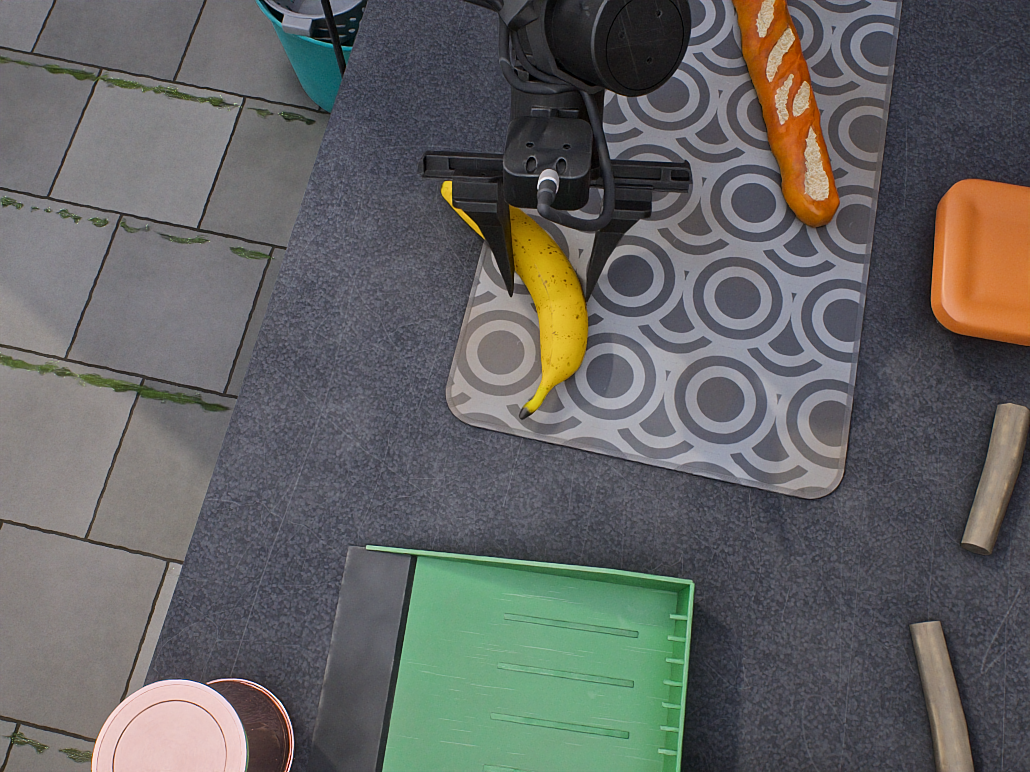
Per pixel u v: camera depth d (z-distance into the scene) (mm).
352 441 647
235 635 609
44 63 1933
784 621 612
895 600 616
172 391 1724
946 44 745
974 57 742
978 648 607
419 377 661
